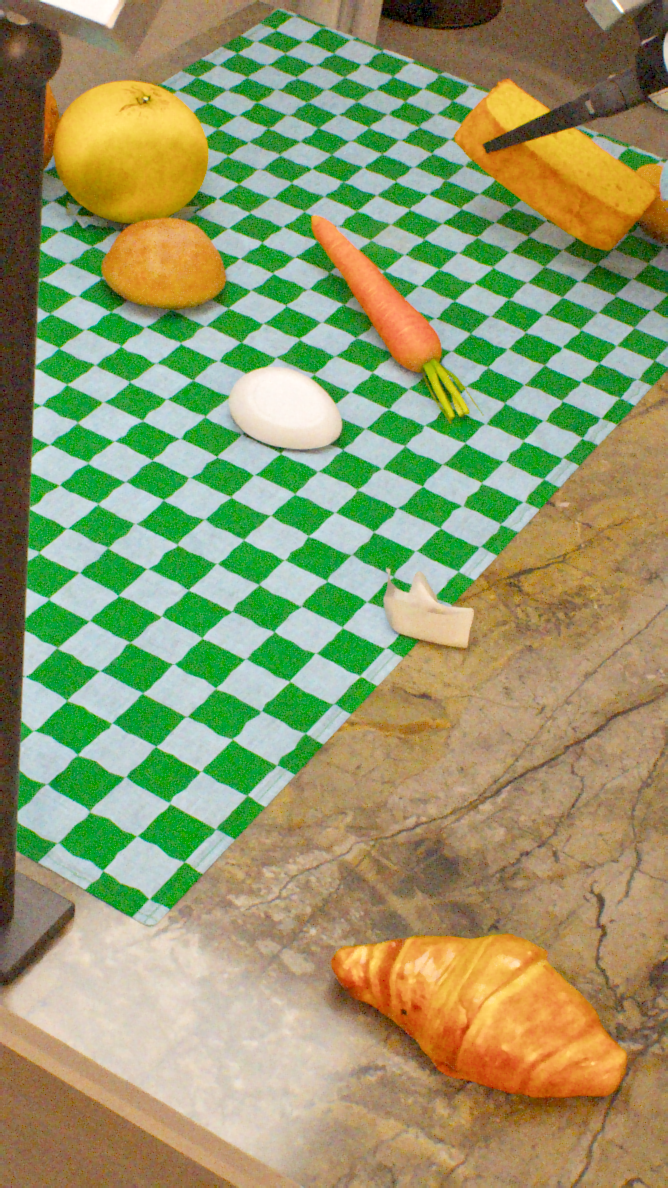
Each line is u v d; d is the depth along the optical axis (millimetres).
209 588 1249
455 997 985
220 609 1236
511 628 1259
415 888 1092
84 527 1277
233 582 1256
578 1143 985
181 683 1185
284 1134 968
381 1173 959
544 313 1527
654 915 1099
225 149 1648
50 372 1394
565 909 1094
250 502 1316
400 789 1145
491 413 1423
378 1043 1014
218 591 1248
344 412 1402
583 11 3681
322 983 1037
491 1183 962
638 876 1119
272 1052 1002
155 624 1219
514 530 1329
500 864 1113
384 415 1406
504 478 1370
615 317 1535
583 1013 995
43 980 1017
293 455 1359
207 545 1279
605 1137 990
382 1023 1023
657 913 1101
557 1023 985
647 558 1327
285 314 1482
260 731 1164
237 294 1494
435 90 1769
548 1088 986
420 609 1228
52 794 1108
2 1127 1817
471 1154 973
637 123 3387
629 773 1177
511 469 1378
